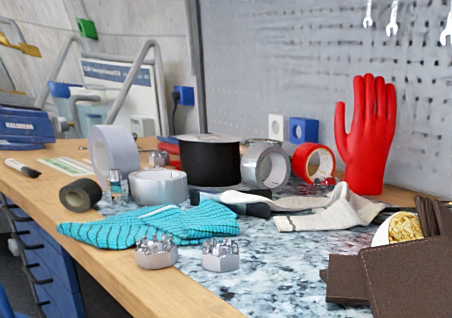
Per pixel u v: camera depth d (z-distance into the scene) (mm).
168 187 785
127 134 816
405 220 461
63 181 903
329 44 1149
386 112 928
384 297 381
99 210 741
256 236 681
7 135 1138
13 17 2916
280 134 1252
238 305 475
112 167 802
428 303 386
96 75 2036
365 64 1037
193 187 930
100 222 673
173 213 712
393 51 973
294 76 1220
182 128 1844
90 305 1039
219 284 518
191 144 901
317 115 1253
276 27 1274
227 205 768
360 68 1051
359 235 724
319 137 1216
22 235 1254
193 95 1701
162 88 1666
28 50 2821
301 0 1125
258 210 760
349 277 529
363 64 1042
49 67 2844
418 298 386
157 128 1738
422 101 956
